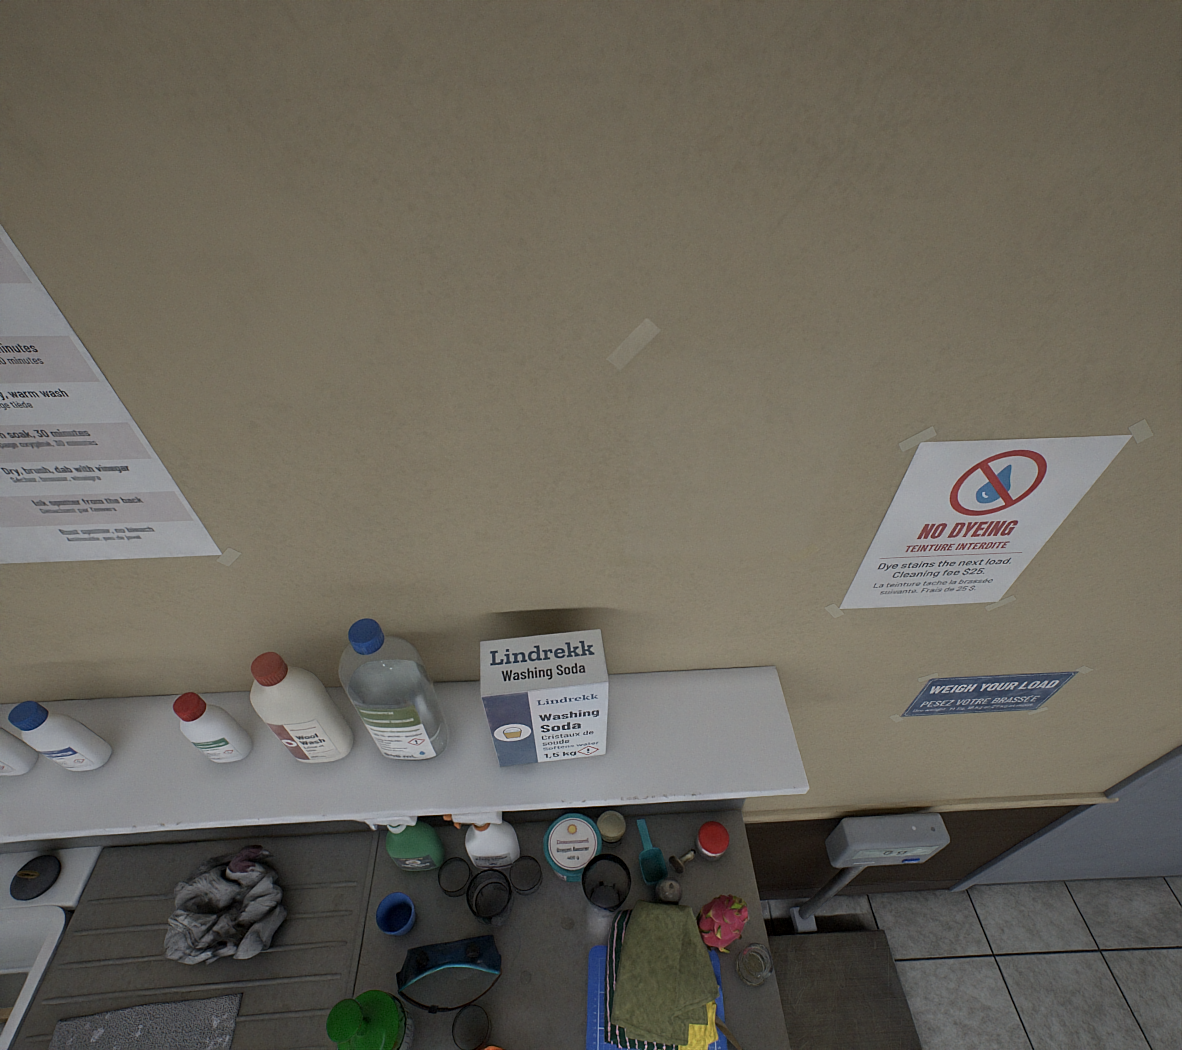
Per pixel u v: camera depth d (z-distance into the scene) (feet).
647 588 2.543
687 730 2.824
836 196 1.471
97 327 1.608
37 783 2.664
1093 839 5.628
